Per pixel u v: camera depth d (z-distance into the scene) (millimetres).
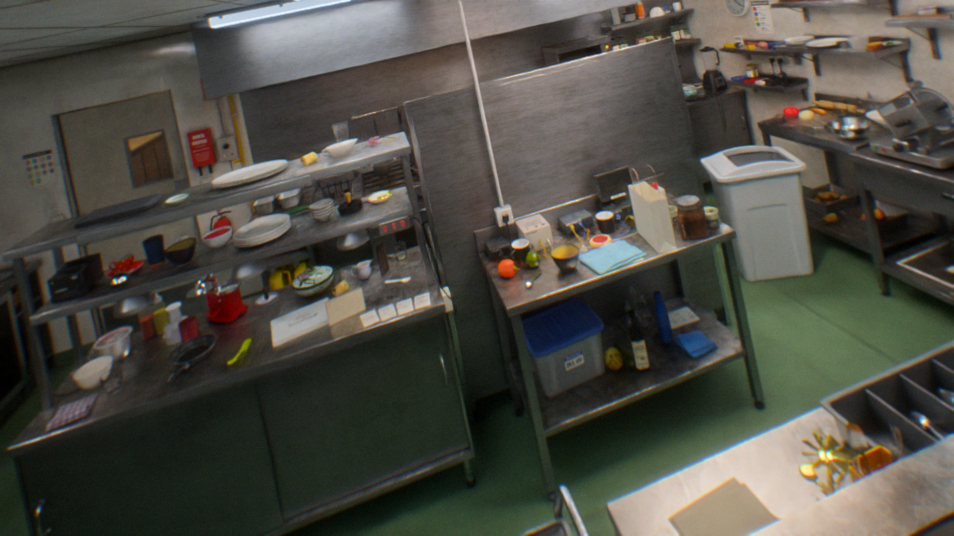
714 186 3824
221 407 2311
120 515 2216
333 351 2409
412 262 2983
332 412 2426
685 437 2556
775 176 3558
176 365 2416
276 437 2373
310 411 2407
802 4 3909
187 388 2274
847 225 3689
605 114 3142
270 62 3949
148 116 4714
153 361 2537
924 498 980
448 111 2949
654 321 2973
